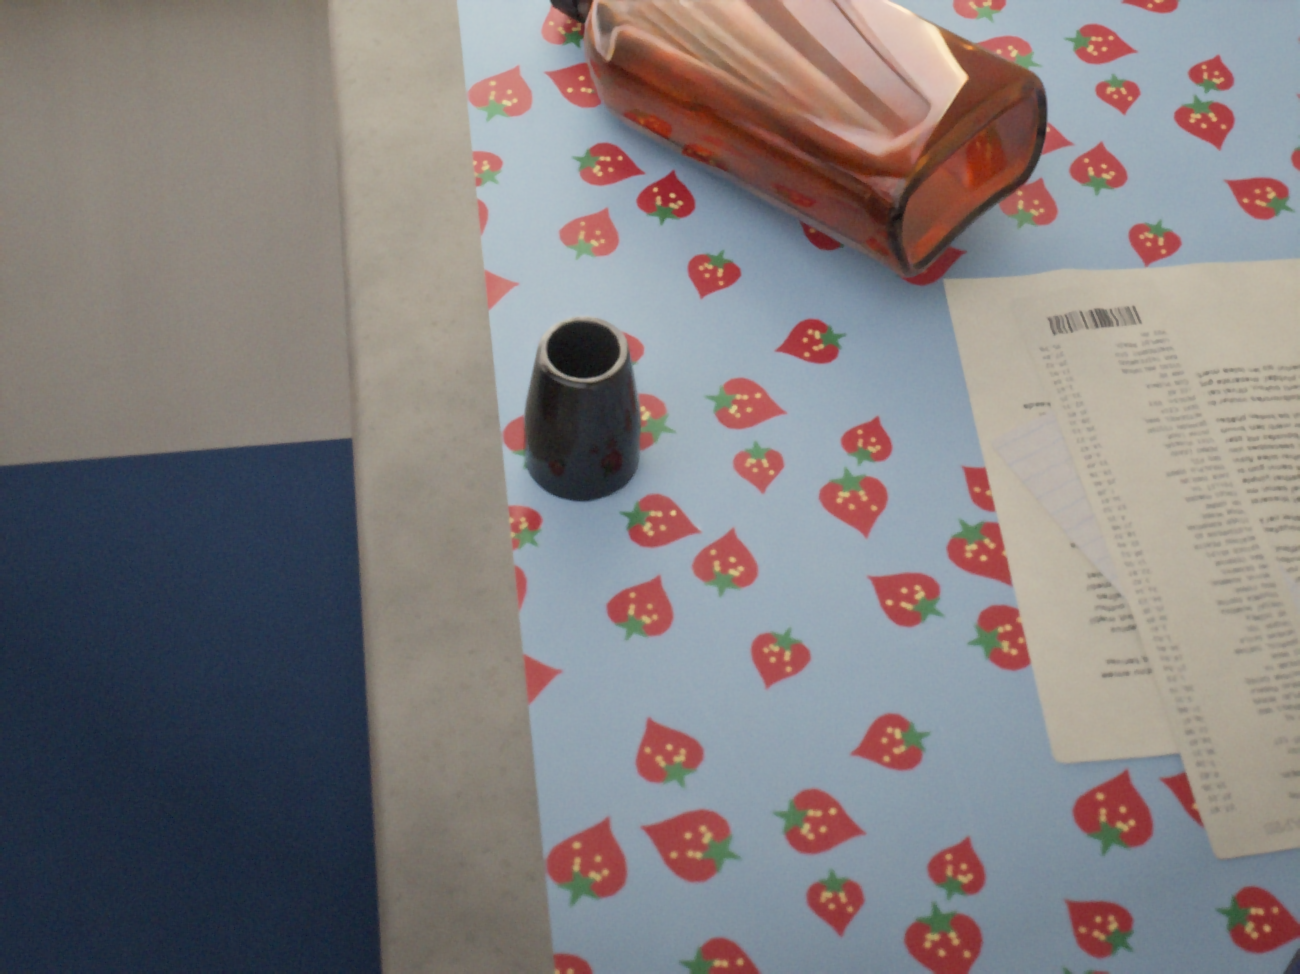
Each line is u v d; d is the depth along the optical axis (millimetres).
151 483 1734
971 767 1137
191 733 1818
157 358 1697
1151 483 1232
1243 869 1111
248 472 1739
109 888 1862
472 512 1213
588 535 1206
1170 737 1148
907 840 1114
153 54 1611
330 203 1667
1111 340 1287
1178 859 1113
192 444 1725
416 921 1084
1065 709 1156
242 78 1625
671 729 1144
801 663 1167
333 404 1726
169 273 1673
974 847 1113
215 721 1816
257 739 1826
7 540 1738
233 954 1900
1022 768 1137
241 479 1741
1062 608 1189
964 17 1429
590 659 1165
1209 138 1378
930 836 1115
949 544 1210
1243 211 1347
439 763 1130
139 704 1803
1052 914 1094
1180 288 1311
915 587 1194
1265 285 1315
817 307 1297
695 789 1125
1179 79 1405
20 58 1602
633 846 1108
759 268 1311
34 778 1817
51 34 1598
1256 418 1261
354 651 1806
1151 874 1108
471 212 1329
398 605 1180
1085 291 1305
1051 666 1170
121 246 1661
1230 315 1301
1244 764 1141
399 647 1166
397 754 1132
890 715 1152
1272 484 1236
